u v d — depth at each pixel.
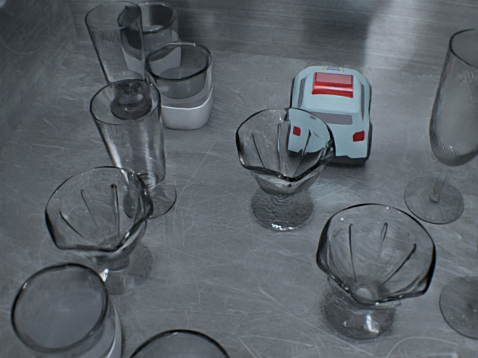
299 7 0.744
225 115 0.727
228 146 0.684
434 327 0.497
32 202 0.632
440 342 0.486
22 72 0.728
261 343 0.497
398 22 0.724
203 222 0.601
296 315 0.516
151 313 0.524
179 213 0.612
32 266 0.567
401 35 0.738
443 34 0.719
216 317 0.518
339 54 0.788
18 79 0.721
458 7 0.683
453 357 0.474
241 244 0.578
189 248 0.577
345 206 0.608
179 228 0.597
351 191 0.623
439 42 0.730
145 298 0.536
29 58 0.739
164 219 0.606
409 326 0.500
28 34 0.727
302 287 0.537
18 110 0.732
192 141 0.694
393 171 0.642
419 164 0.648
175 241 0.584
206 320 0.516
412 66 0.772
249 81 0.777
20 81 0.726
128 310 0.527
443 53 0.742
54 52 0.806
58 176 0.661
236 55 0.825
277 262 0.560
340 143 0.617
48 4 0.765
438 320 0.502
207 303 0.530
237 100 0.748
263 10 0.761
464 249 0.558
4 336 0.509
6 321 0.521
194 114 0.683
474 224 0.580
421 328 0.497
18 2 0.689
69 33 0.842
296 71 0.790
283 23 0.770
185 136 0.701
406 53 0.758
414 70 0.776
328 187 0.629
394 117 0.710
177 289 0.542
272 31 0.785
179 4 0.785
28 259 0.574
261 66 0.802
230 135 0.699
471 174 0.633
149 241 0.586
